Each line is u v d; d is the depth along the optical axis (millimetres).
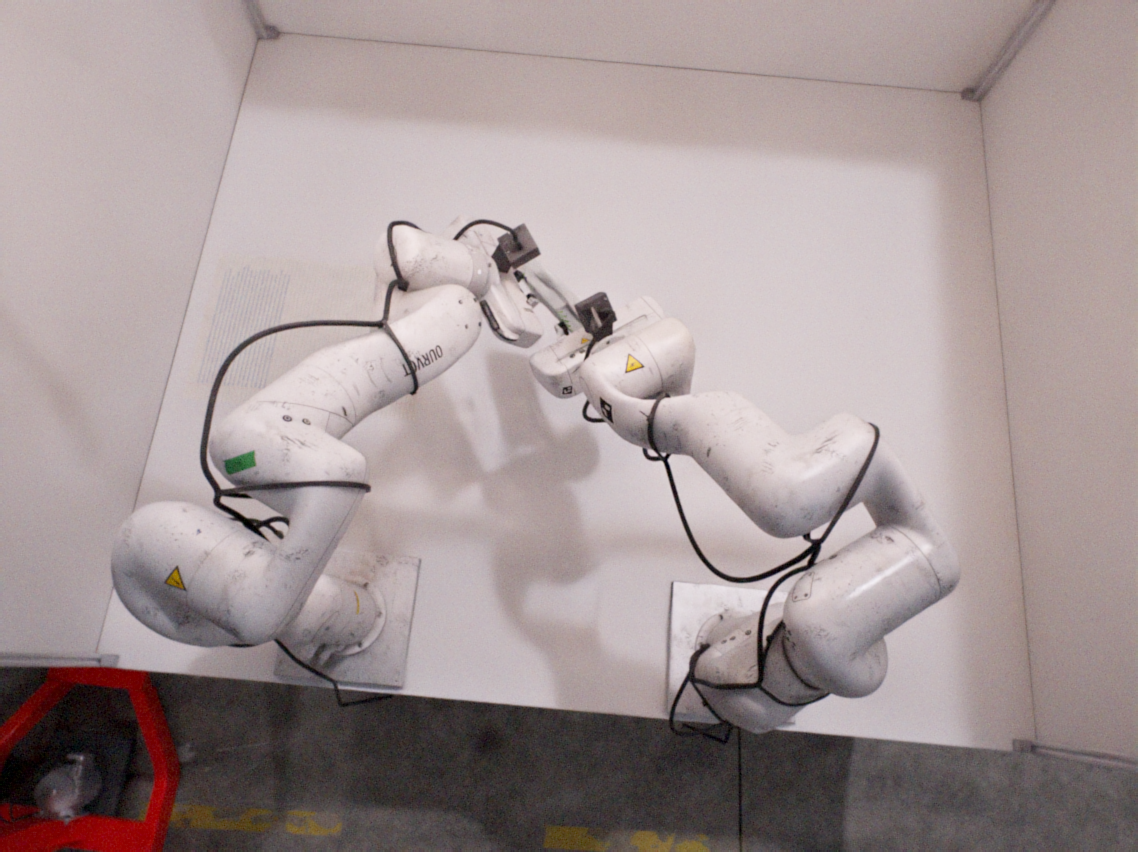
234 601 655
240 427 678
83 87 1080
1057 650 1192
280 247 1457
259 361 1387
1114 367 1122
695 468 1345
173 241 1350
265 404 699
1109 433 1120
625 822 1822
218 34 1440
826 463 683
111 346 1199
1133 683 1030
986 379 1408
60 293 1072
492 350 1403
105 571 1237
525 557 1292
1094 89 1226
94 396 1168
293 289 1431
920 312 1446
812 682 802
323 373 746
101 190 1140
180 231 1370
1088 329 1188
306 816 1811
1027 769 1877
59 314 1074
